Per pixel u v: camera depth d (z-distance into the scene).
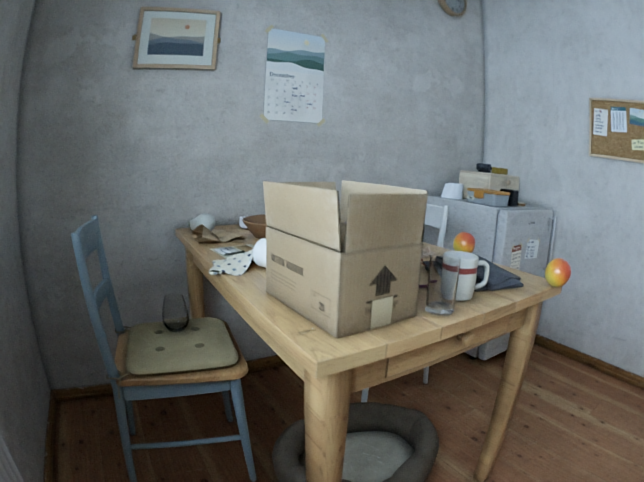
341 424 0.677
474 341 0.871
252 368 1.896
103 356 0.897
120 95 1.322
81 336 1.425
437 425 1.496
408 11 1.942
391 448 1.295
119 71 1.292
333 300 0.637
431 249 1.342
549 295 0.935
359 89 1.894
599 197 1.797
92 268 1.410
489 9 2.203
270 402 1.646
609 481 0.987
